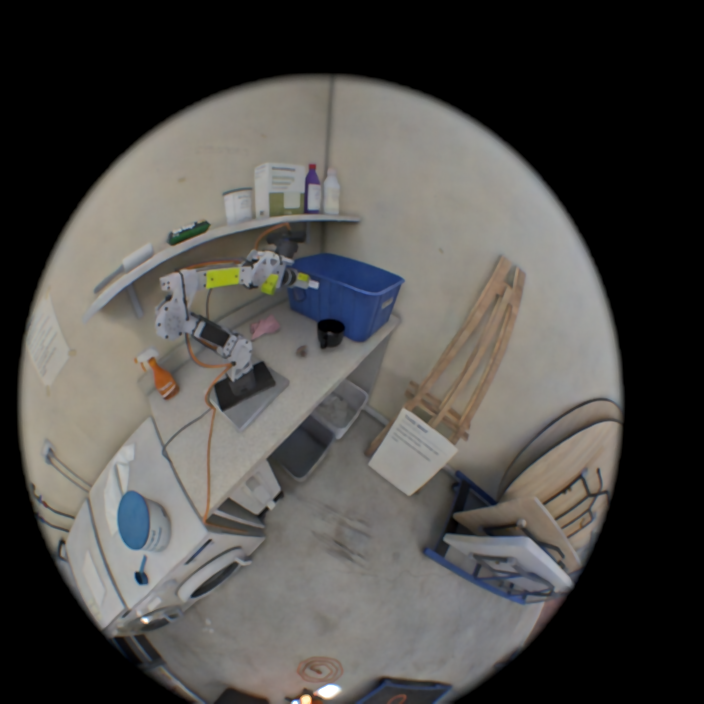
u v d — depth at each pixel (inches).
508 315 19.93
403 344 43.29
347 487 52.84
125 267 9.32
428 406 39.39
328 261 39.27
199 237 13.01
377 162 17.44
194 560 16.36
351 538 44.53
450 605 28.43
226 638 22.85
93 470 15.95
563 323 10.54
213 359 29.19
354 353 30.95
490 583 28.44
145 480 18.36
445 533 37.56
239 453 20.52
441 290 29.13
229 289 29.19
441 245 23.31
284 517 47.16
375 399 61.81
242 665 17.09
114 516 13.42
